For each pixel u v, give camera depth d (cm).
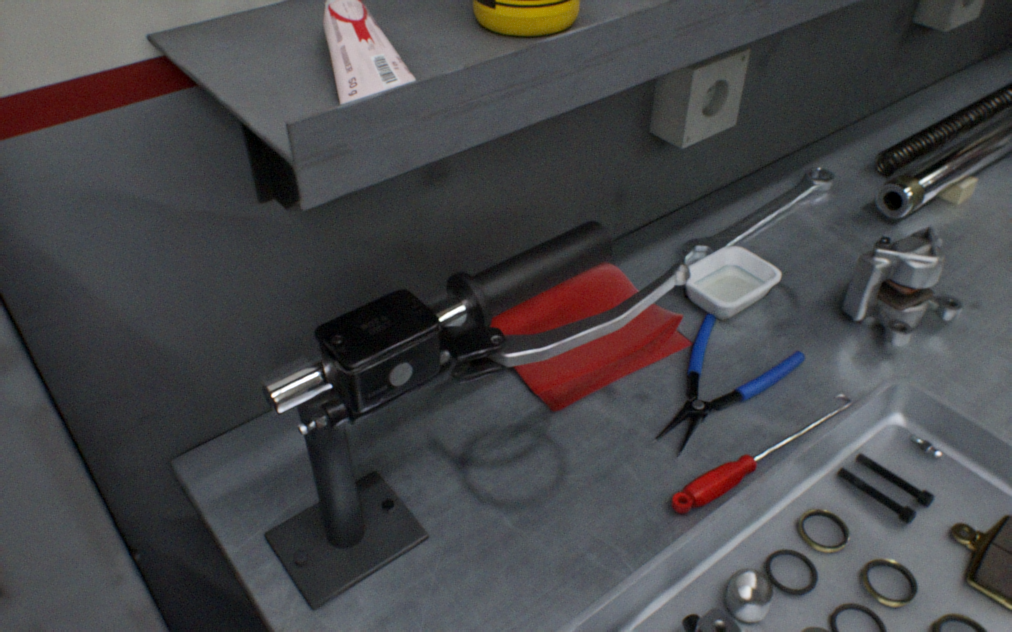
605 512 65.0
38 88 49.1
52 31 48.0
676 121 84.1
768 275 84.7
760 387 73.9
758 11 55.6
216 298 64.6
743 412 73.1
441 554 62.2
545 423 72.2
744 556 61.8
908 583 60.0
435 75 41.8
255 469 68.5
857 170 104.6
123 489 68.6
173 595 79.0
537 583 60.3
